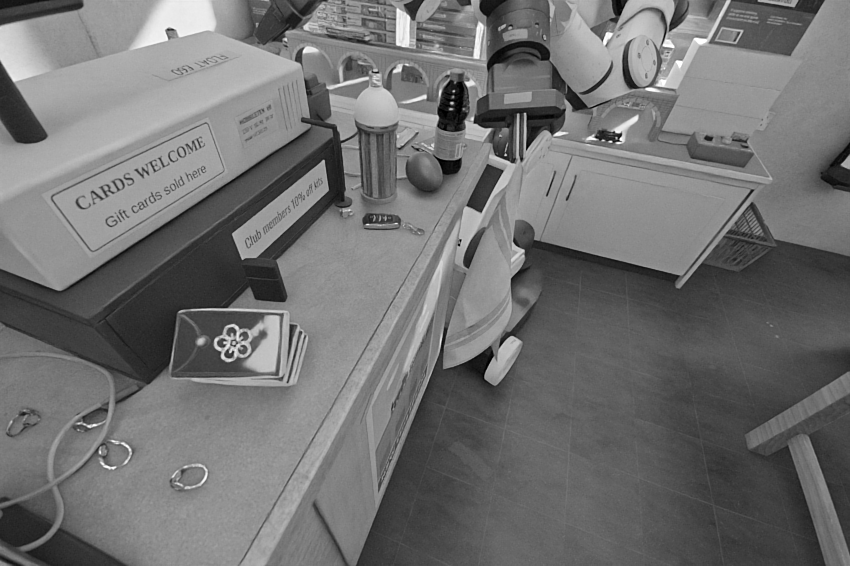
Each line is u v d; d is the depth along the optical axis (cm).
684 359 157.2
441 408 134.9
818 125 183.0
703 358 158.2
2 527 26.9
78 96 34.4
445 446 125.4
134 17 178.1
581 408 138.3
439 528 108.6
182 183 37.7
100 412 34.1
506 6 49.0
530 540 107.9
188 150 37.3
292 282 47.1
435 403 136.2
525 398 139.8
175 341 33.0
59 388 35.5
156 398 35.3
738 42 146.6
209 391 36.1
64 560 25.8
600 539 109.2
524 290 156.8
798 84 175.7
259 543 27.8
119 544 27.3
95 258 32.0
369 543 105.2
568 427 132.8
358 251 52.2
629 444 129.8
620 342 161.7
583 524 111.6
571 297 179.7
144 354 34.6
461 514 111.5
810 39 164.3
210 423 33.9
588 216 178.5
